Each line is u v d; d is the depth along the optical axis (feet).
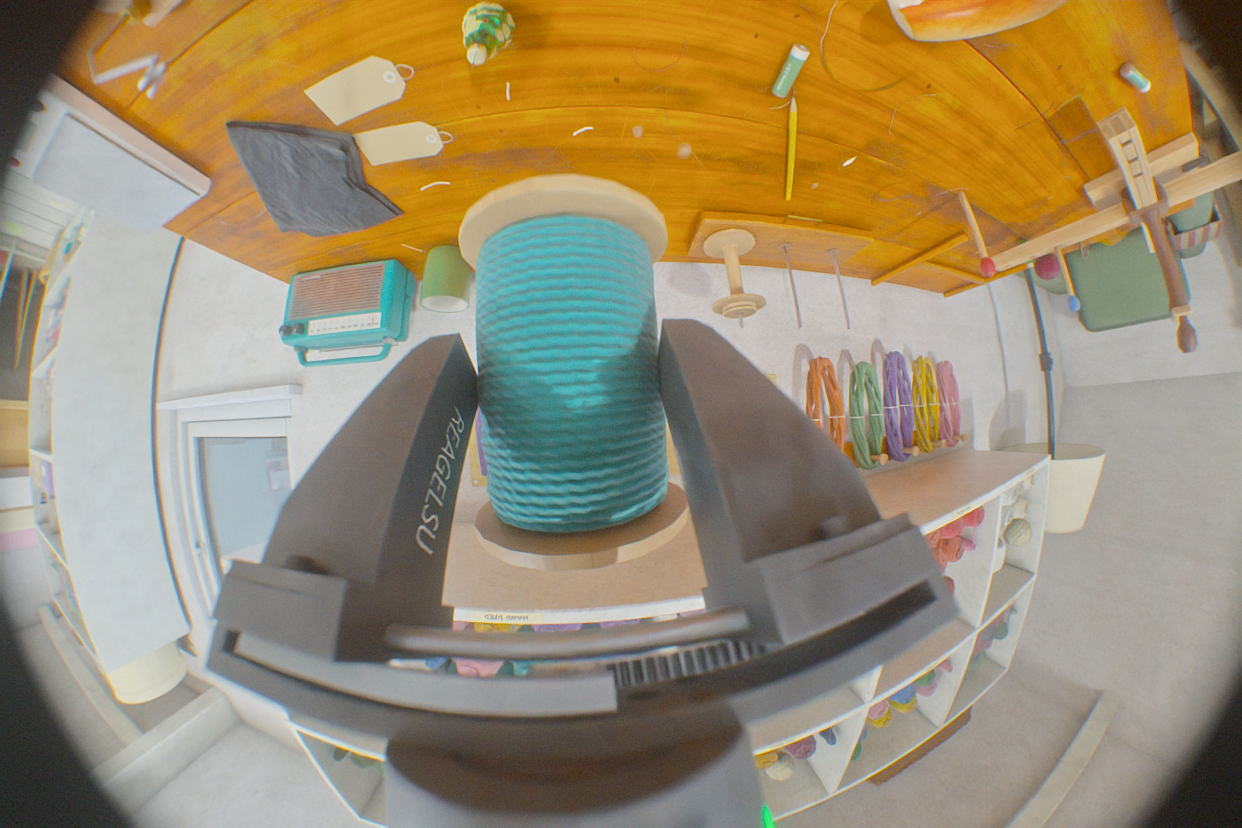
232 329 1.431
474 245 0.306
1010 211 0.835
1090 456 1.256
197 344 1.343
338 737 0.616
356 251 1.140
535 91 0.605
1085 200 0.511
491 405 0.278
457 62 0.458
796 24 0.396
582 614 0.815
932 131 0.601
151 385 1.111
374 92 0.449
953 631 1.093
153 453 1.126
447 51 0.419
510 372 0.263
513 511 0.270
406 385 0.217
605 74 0.579
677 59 0.538
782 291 1.941
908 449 1.715
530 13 0.378
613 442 0.273
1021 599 1.175
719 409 0.216
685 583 0.945
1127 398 1.445
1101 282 1.491
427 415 0.204
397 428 0.187
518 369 0.261
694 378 0.237
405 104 0.527
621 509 0.276
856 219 1.233
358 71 0.372
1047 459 1.182
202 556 1.294
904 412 1.836
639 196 0.276
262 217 0.665
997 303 2.354
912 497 1.310
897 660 1.085
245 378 1.438
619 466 0.278
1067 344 2.471
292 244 0.899
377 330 1.242
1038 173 0.544
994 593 1.200
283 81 0.285
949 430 1.843
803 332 1.936
